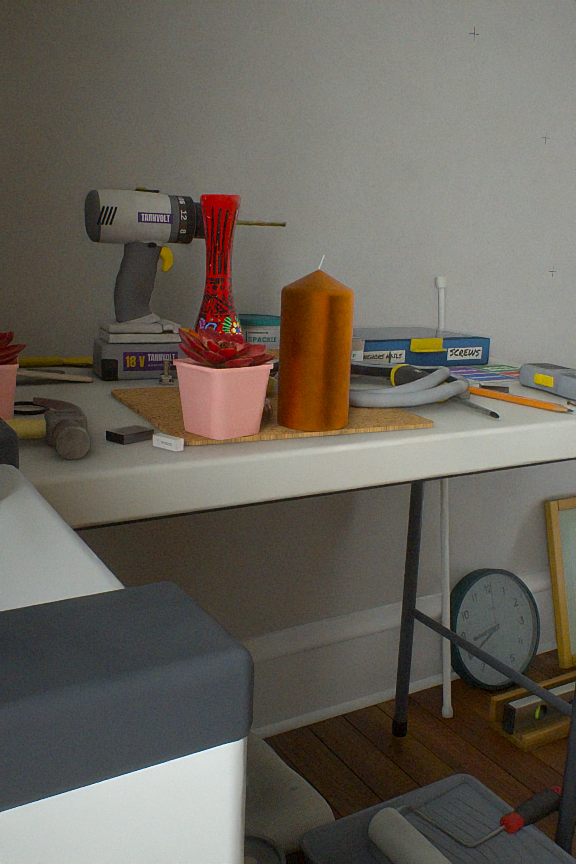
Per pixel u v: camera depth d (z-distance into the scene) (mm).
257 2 1274
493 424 864
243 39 1275
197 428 742
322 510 1550
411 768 1484
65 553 350
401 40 1419
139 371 1042
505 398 997
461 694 1737
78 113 1175
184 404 748
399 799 1301
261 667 1528
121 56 1188
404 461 789
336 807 1374
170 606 258
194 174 1282
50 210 1184
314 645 1578
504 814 1292
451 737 1583
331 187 1411
